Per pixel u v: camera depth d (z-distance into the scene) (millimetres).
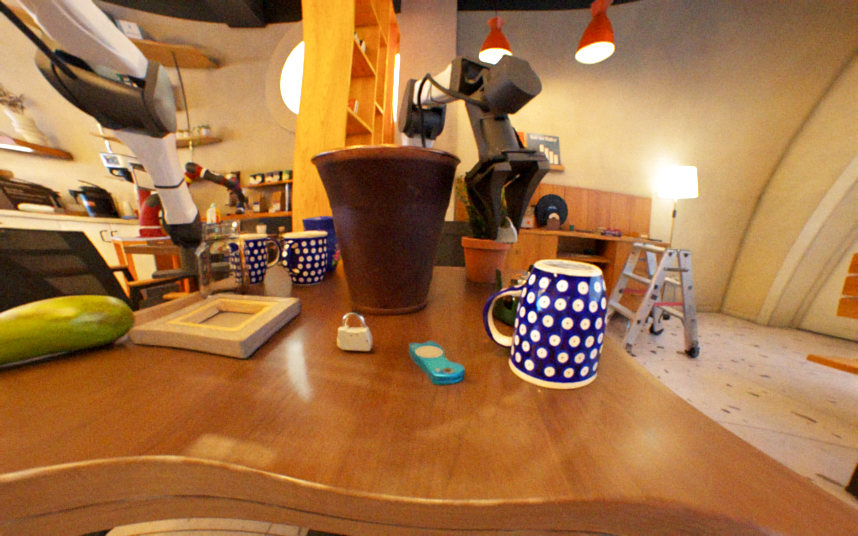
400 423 192
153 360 231
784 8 2175
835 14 2183
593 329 220
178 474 136
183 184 538
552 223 2502
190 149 2586
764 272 2378
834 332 2188
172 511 143
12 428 166
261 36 2471
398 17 2351
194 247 618
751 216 2482
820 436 1127
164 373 212
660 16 2196
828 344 2036
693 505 121
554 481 135
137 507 143
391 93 2035
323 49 1096
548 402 213
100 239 2351
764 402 1284
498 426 189
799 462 991
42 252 627
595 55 1671
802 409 1271
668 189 2280
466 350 309
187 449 140
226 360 250
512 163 353
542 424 187
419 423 193
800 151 2291
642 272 2281
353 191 348
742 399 1288
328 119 1171
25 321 219
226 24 2443
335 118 1169
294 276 542
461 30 2342
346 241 387
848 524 129
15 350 221
